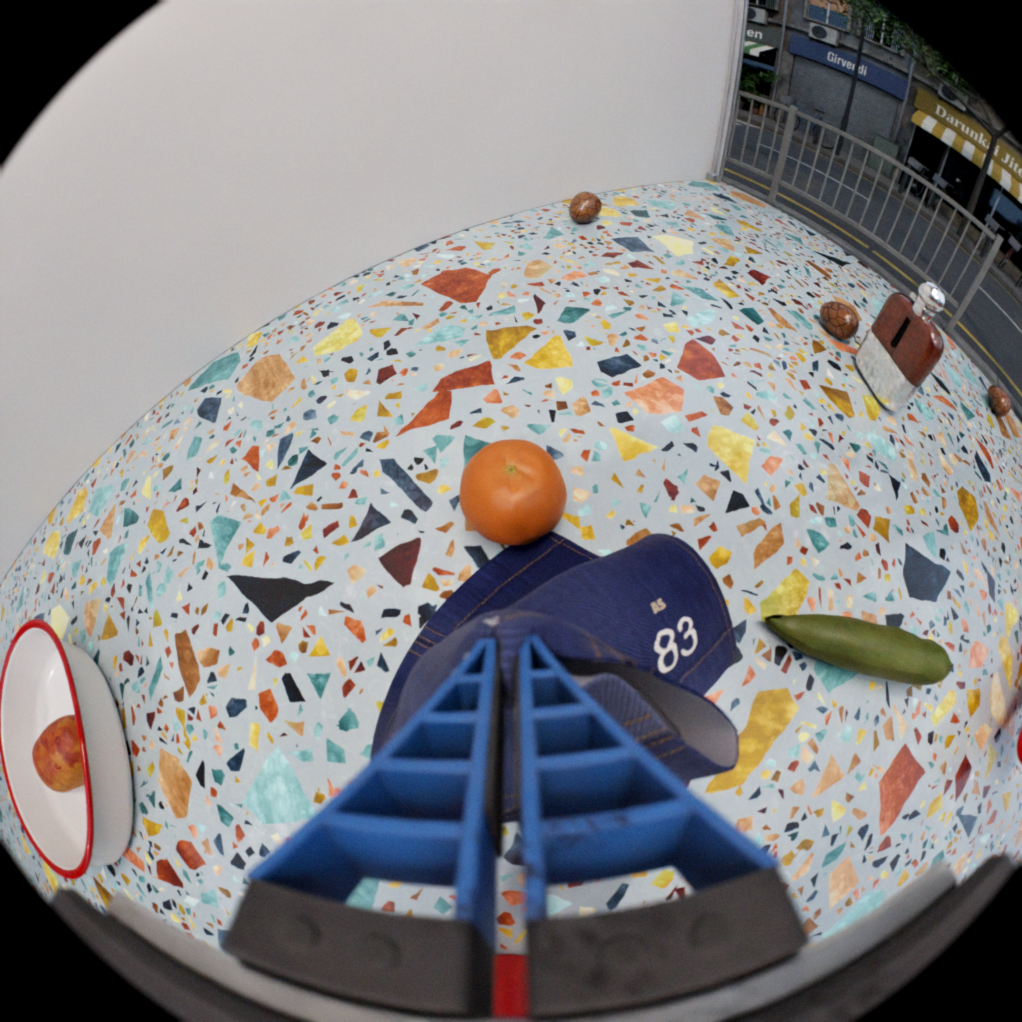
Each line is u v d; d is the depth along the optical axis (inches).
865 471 11.09
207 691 8.60
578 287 15.67
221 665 8.99
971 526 9.70
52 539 11.11
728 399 12.57
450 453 11.87
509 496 8.88
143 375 12.88
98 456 13.09
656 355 13.57
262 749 7.97
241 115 7.88
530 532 9.23
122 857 5.19
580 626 6.53
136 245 8.84
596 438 11.92
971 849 3.69
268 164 10.39
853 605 9.04
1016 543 8.97
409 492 11.32
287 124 9.44
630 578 7.18
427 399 12.92
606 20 10.51
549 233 18.30
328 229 14.55
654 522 10.61
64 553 10.73
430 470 11.63
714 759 4.22
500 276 16.27
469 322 14.73
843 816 6.25
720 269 16.74
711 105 18.19
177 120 6.21
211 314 13.66
